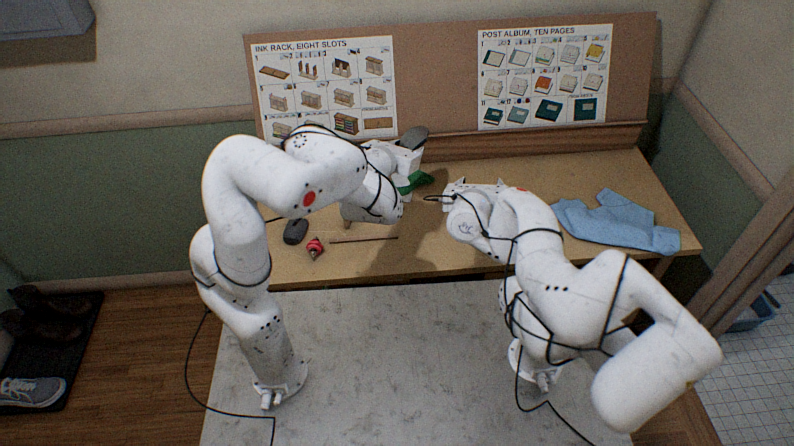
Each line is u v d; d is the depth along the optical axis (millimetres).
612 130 1600
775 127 1294
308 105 1491
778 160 1294
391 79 1480
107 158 1744
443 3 1431
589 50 1487
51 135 1649
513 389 1070
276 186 675
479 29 1446
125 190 1865
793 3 1200
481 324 1181
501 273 1849
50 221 1952
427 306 1218
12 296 2062
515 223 849
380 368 1110
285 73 1453
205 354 2068
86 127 1631
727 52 1447
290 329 1182
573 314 631
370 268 1351
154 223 2013
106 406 1921
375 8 1426
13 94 1521
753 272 1445
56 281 2233
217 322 2172
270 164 690
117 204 1915
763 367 1971
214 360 2049
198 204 1955
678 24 1541
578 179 1573
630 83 1532
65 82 1509
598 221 1424
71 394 1956
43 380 1929
